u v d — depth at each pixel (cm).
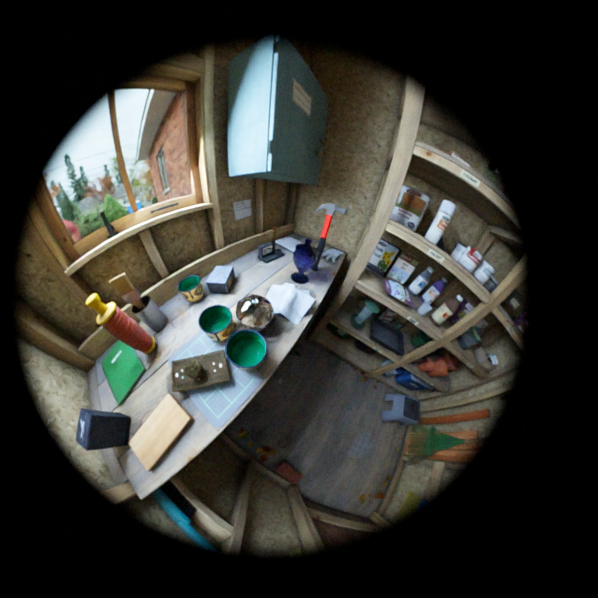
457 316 31.2
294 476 36.4
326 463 43.4
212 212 42.3
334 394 84.2
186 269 44.2
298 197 80.2
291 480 34.1
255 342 31.6
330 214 39.8
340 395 83.0
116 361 20.7
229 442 54.1
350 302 96.1
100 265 19.2
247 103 13.2
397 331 70.2
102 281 21.3
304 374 98.4
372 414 65.6
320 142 33.5
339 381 92.1
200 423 17.9
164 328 33.7
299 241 83.5
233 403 22.3
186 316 38.0
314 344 119.4
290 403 80.9
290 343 34.3
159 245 35.8
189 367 22.5
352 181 51.3
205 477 19.1
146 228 25.0
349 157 42.1
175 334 32.9
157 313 30.9
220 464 32.0
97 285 19.9
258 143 23.1
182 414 17.4
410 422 40.2
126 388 17.0
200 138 20.1
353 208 61.9
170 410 17.2
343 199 62.3
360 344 97.7
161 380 22.6
